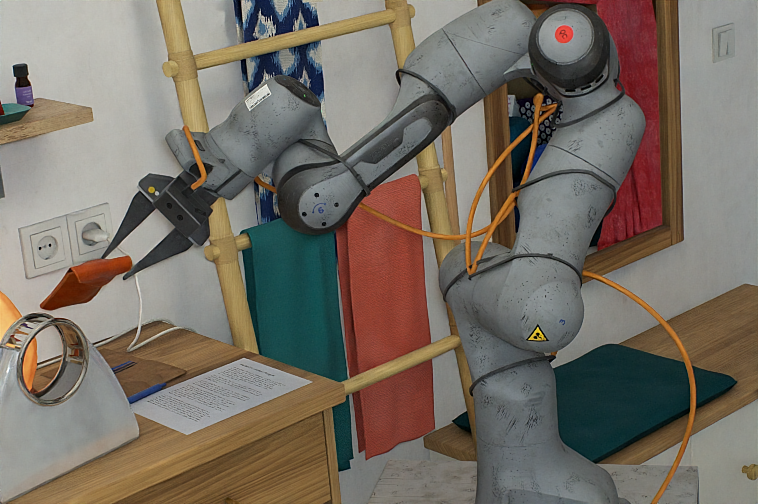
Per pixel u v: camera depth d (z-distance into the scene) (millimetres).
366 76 3016
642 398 3259
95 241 2615
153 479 2198
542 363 2129
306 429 2404
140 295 2597
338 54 2959
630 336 3721
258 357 2548
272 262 2699
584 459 2174
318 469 2435
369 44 3007
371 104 3037
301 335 2772
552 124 2084
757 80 3894
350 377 2915
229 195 2160
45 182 2580
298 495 2416
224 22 2768
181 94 2583
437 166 2932
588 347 3620
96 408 2222
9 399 2115
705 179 3817
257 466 2349
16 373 2113
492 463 2133
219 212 2617
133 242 2717
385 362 2920
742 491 3416
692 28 3680
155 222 2742
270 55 2750
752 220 3983
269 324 2720
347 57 2975
